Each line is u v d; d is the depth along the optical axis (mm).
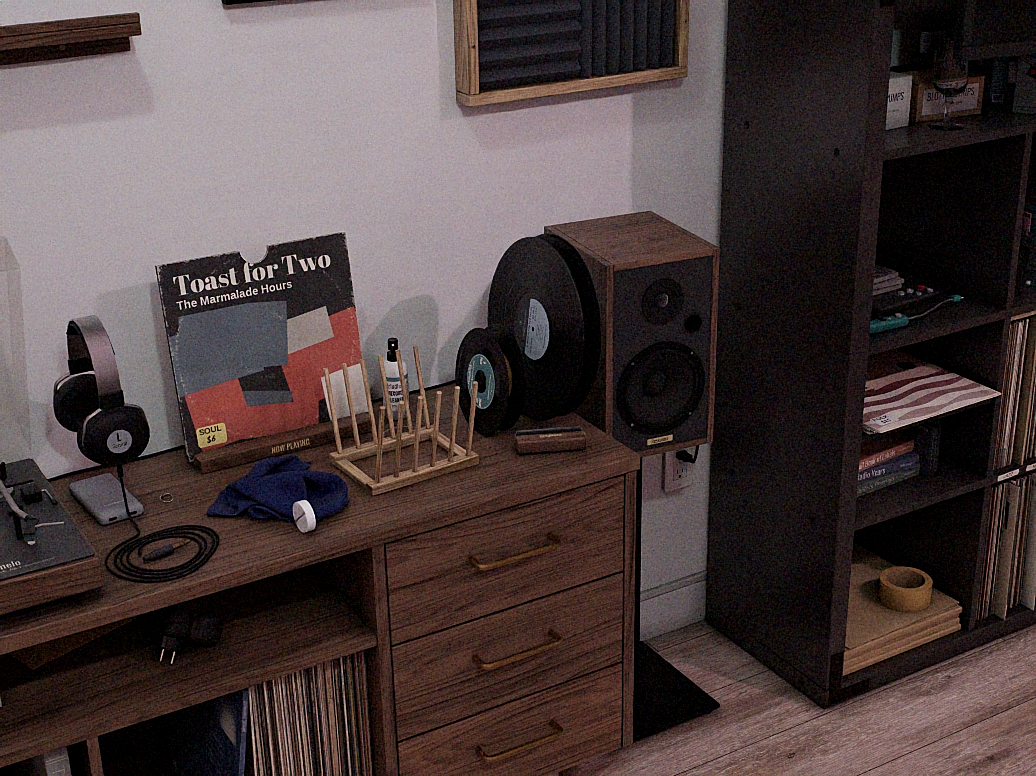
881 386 2910
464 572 2278
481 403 2443
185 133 2324
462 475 2321
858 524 2823
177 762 2486
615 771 2791
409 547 2209
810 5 2545
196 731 2387
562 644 2432
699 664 3109
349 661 2287
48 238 2270
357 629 2254
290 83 2385
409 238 2589
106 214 2303
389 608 2229
